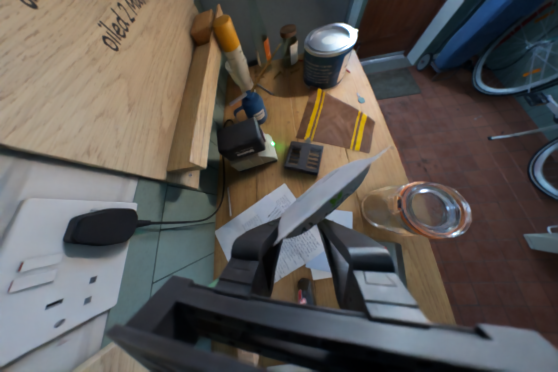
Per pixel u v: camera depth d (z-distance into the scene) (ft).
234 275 0.190
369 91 1.264
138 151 0.603
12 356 0.283
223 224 1.184
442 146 3.564
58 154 0.375
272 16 1.407
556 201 2.733
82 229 0.379
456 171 3.326
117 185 0.540
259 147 0.962
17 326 0.293
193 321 0.195
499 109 3.510
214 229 1.190
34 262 0.321
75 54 0.421
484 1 2.940
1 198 0.302
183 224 0.860
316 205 0.215
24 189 0.333
